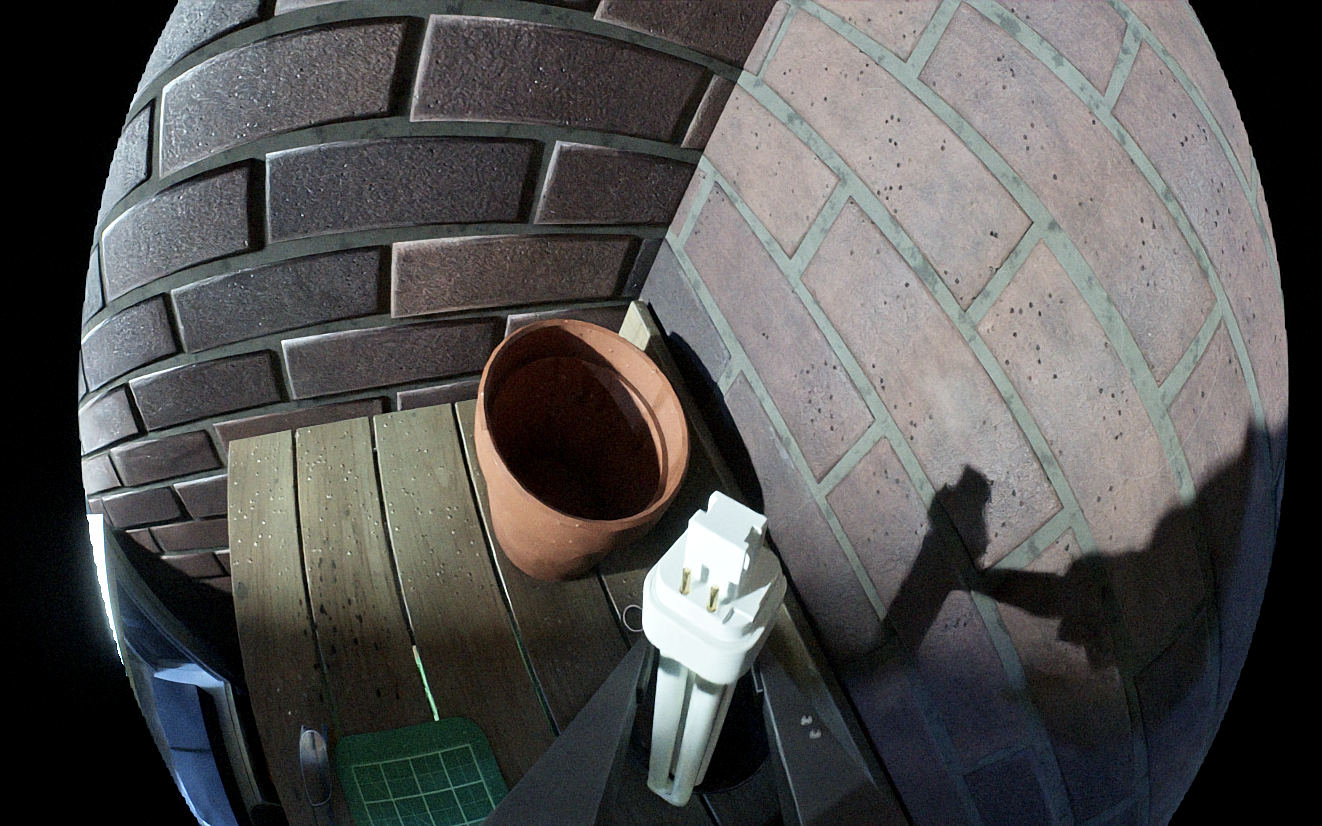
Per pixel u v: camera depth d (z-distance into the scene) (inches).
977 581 9.13
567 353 14.55
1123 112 4.70
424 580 12.38
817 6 10.63
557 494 16.06
